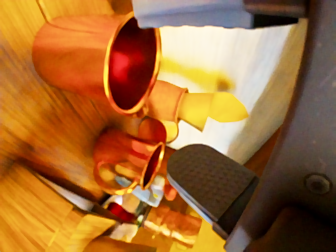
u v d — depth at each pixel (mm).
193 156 109
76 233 103
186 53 320
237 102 302
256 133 427
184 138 618
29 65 124
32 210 107
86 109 223
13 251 85
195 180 93
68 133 202
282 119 346
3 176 123
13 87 116
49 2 116
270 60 254
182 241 977
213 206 79
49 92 157
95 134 260
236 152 550
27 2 98
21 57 114
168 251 1157
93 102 234
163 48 331
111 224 164
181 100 297
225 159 103
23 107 132
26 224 99
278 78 273
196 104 282
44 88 149
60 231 99
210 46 285
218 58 299
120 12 214
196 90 395
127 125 357
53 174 191
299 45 208
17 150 135
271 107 335
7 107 115
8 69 106
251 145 481
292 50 220
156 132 408
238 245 52
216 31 257
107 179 340
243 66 289
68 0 133
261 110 355
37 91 142
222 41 267
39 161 166
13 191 115
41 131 160
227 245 60
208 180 92
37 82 139
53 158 186
